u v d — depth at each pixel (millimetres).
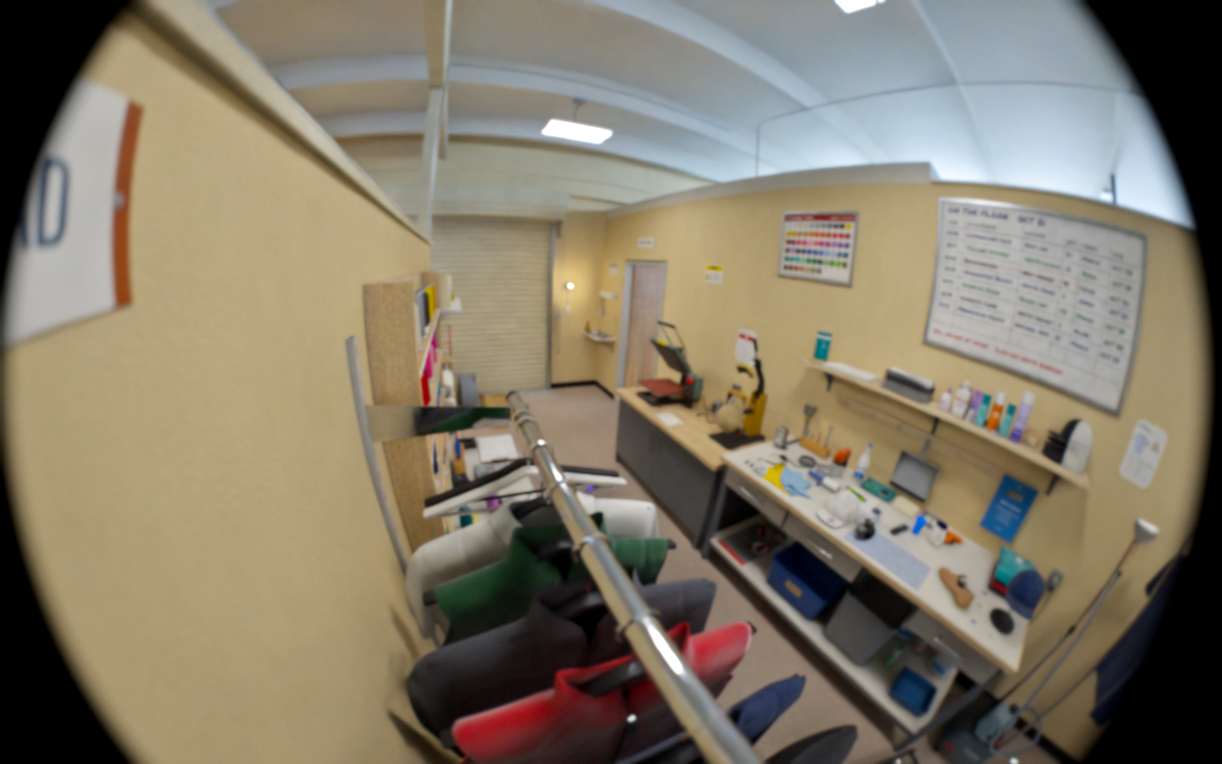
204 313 137
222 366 161
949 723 659
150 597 51
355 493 461
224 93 95
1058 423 716
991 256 995
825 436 2137
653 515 679
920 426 1489
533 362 5293
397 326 641
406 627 547
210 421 142
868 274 1735
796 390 2365
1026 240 789
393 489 735
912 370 1531
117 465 53
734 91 2509
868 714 978
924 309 1424
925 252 1359
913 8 619
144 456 74
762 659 1488
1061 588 520
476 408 633
